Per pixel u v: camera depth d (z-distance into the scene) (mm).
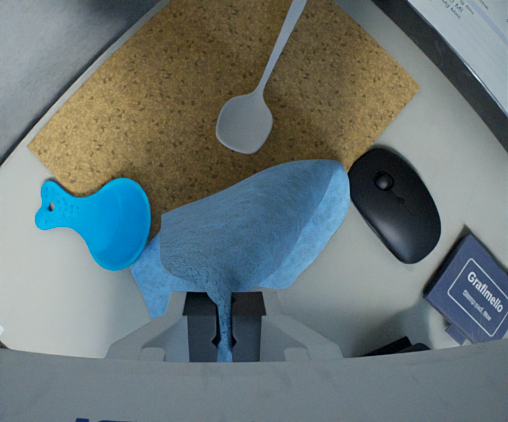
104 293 314
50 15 270
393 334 333
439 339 337
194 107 314
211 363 73
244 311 108
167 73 312
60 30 297
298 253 313
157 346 94
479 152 339
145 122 311
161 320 101
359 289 330
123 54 309
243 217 176
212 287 114
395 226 306
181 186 314
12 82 295
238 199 205
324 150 322
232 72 316
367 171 316
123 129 310
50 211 304
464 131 337
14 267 308
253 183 231
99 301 314
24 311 309
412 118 333
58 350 311
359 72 324
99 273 314
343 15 323
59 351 311
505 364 66
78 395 60
